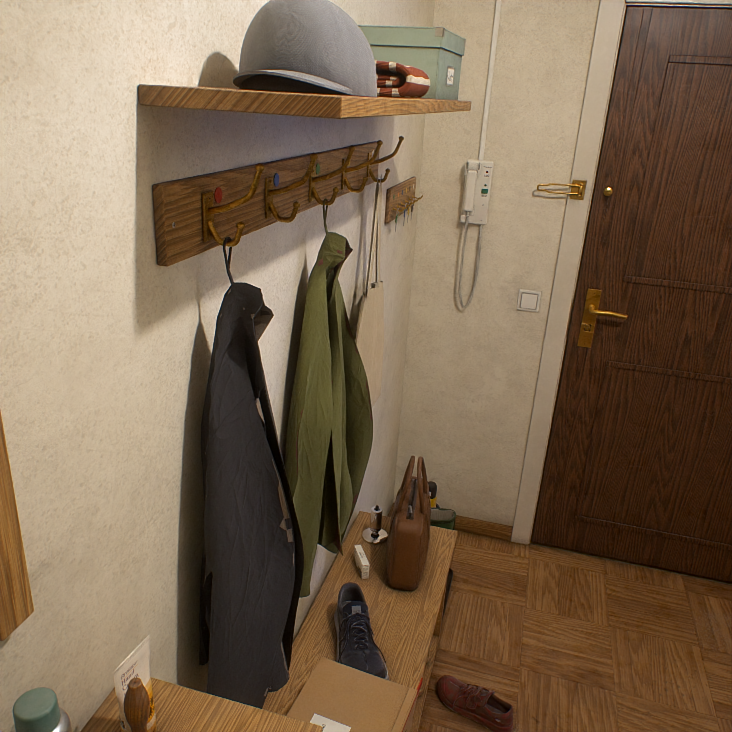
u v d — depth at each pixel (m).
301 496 1.425
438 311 2.589
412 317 2.626
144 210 0.800
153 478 0.915
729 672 2.247
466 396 2.682
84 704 0.835
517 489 2.768
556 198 2.330
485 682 2.152
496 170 2.350
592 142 2.224
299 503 1.428
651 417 2.514
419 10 2.021
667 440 2.529
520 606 2.485
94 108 0.688
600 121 2.195
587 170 2.258
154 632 0.985
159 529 0.953
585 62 2.162
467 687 2.053
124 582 0.883
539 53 2.187
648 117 2.170
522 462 2.719
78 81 0.659
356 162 1.562
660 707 2.099
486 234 2.437
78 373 0.727
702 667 2.260
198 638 1.142
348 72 0.835
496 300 2.513
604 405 2.546
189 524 1.043
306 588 1.535
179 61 0.824
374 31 1.352
